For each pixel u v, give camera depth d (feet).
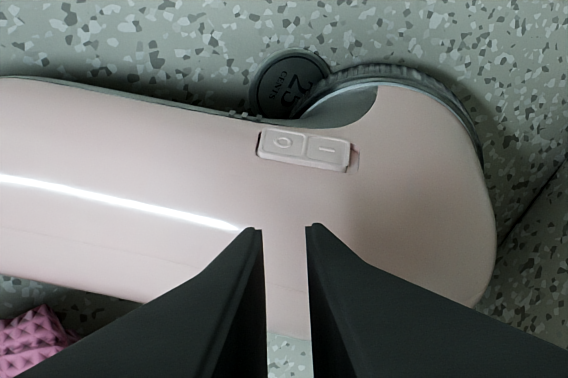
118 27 0.739
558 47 0.958
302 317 0.655
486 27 0.906
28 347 0.679
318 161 0.650
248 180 0.634
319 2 0.813
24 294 0.791
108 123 0.637
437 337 0.288
